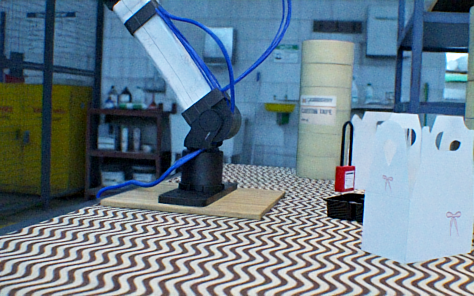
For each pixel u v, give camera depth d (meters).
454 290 0.486
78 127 5.790
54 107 5.166
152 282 0.479
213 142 0.877
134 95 5.799
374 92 5.497
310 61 1.224
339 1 5.507
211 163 0.867
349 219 0.783
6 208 4.483
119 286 0.464
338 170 1.058
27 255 0.538
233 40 5.623
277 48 5.649
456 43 3.313
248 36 5.699
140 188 0.936
